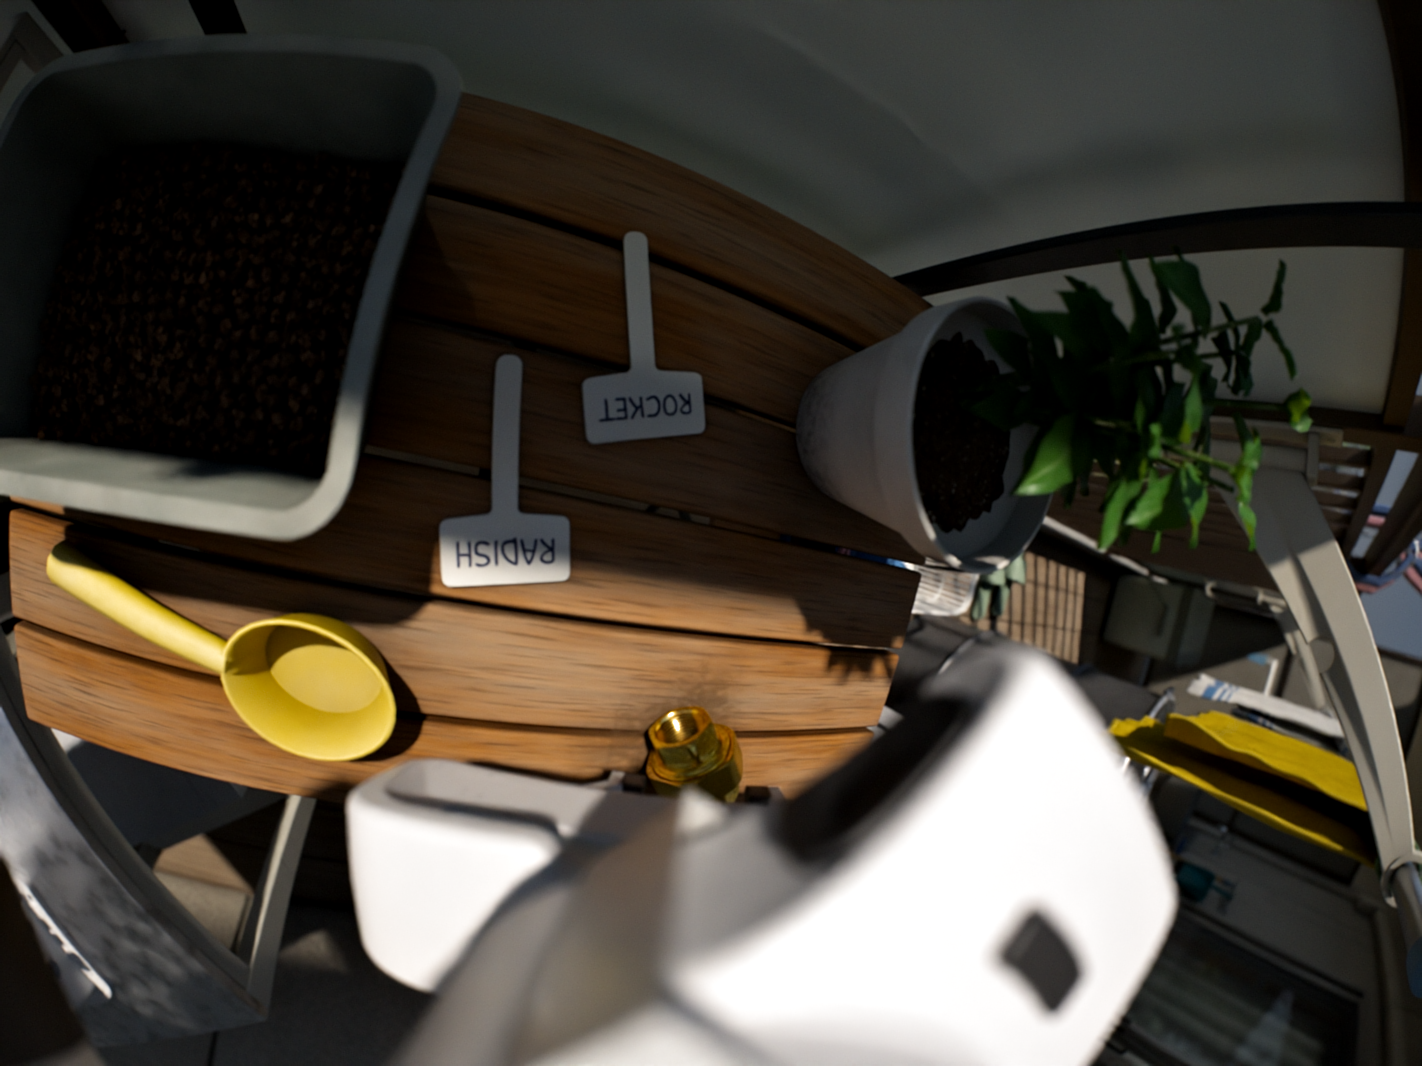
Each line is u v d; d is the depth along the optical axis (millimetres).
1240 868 1480
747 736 312
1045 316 138
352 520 192
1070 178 202
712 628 284
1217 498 623
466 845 94
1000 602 1619
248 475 137
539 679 244
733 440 270
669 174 226
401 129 132
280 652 180
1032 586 1747
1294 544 283
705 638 287
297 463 170
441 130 112
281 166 129
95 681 128
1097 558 2017
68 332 92
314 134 122
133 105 62
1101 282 283
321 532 186
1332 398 231
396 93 112
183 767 157
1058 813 51
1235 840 1765
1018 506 254
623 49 192
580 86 224
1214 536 883
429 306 191
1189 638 1843
